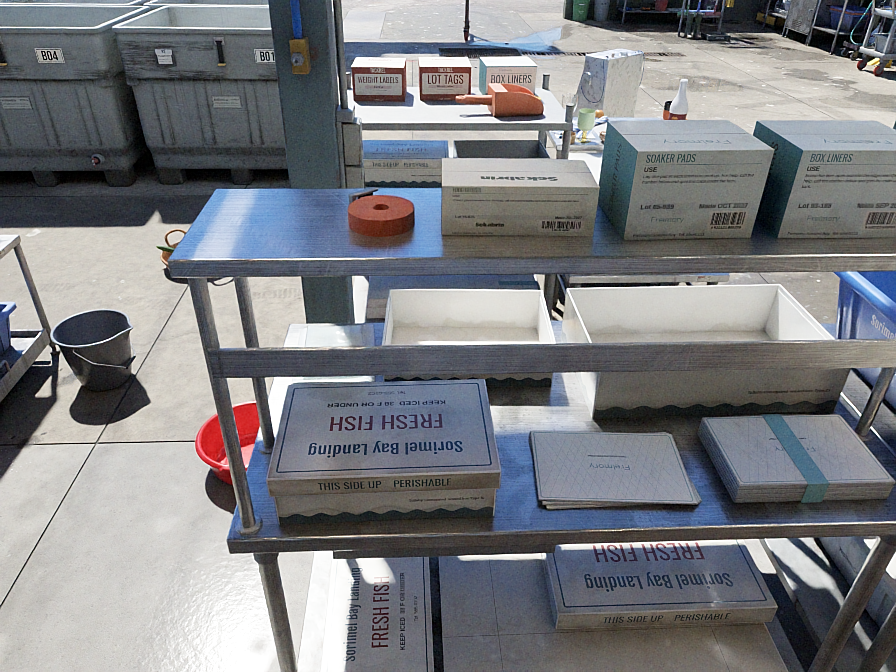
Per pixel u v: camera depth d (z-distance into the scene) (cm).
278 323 347.3
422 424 127.5
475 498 121.3
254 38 453.0
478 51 991.6
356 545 121.0
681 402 147.2
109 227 444.8
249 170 509.0
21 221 451.0
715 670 163.3
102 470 256.6
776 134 98.4
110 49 463.7
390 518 122.7
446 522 123.0
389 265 91.9
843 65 939.6
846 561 188.8
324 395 134.5
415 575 185.8
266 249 93.2
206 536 230.8
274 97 476.1
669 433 144.6
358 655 165.9
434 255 92.4
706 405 148.1
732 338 176.0
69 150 487.4
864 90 812.1
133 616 204.8
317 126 180.1
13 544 226.8
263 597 211.0
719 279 309.1
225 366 100.5
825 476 127.5
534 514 124.9
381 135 627.9
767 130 100.9
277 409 149.5
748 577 178.9
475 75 851.3
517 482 131.7
